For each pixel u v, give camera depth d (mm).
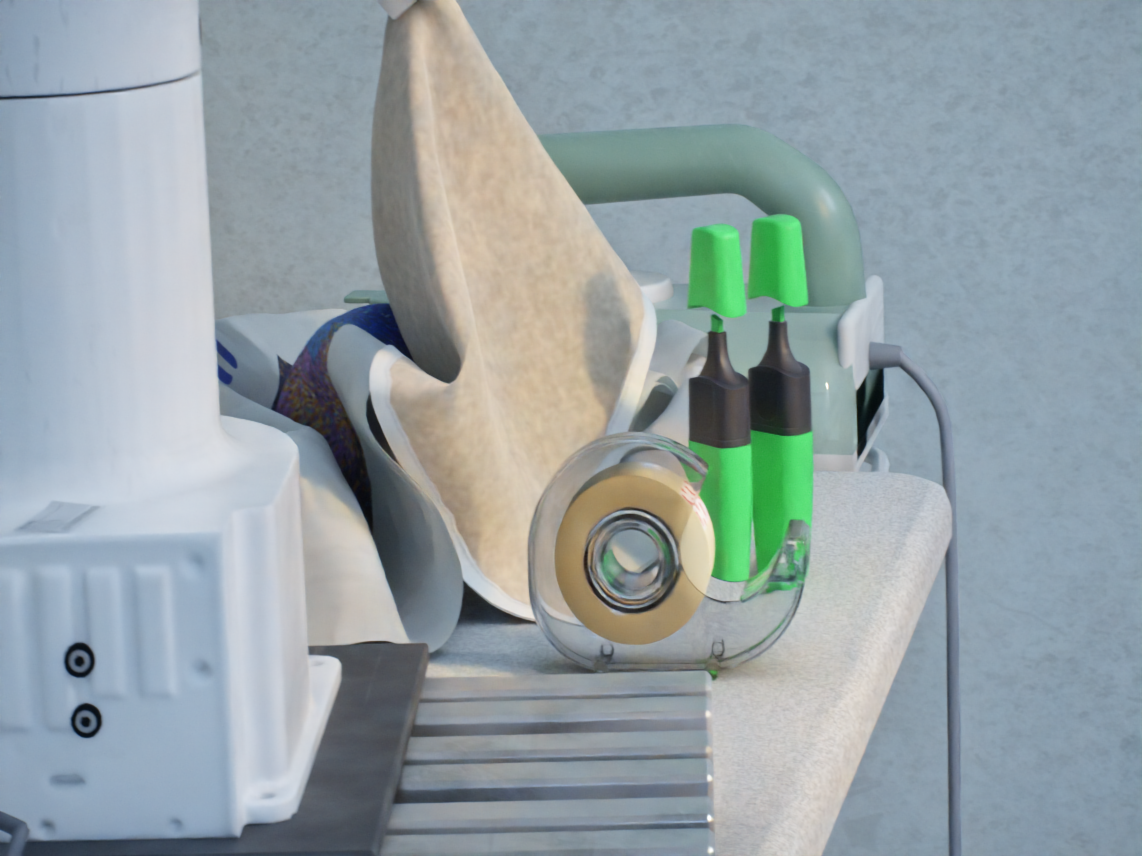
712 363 1204
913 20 1751
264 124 1848
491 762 919
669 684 972
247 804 849
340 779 882
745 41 1774
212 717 834
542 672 1132
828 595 1210
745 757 1038
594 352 1242
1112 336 1759
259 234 1861
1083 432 1773
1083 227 1751
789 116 1777
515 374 1230
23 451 862
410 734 951
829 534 1292
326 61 1832
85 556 827
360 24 1823
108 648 830
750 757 1037
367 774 885
